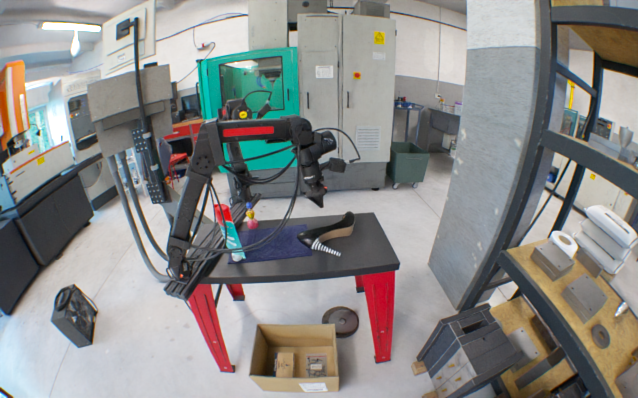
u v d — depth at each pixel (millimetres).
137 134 962
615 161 266
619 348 241
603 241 1016
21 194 751
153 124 1085
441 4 2455
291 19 1745
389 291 752
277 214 2096
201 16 2248
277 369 834
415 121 3655
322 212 2125
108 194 2402
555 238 711
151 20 668
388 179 2812
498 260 775
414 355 939
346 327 1079
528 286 602
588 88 439
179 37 2339
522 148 654
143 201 2380
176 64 2565
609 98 1607
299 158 561
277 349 978
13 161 668
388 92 1921
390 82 1872
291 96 1825
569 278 568
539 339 772
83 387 451
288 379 678
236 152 911
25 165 780
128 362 723
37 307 670
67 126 1454
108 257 1416
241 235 812
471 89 867
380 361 917
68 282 1040
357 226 873
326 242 790
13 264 575
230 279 639
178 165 2947
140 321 977
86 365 575
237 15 2365
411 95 3409
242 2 2276
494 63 675
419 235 1802
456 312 1137
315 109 1929
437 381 723
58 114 1360
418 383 807
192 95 2729
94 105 660
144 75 831
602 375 214
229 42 2591
